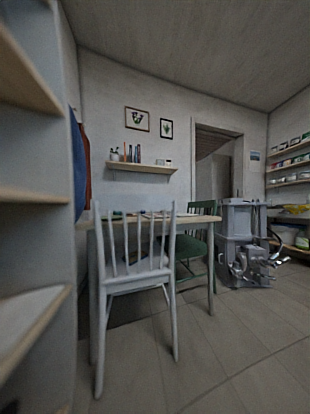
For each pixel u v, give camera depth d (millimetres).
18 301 284
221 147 2468
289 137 1454
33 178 316
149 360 480
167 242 888
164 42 941
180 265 1213
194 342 537
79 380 442
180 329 589
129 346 526
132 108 1078
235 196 1649
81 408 392
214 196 2160
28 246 316
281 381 446
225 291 841
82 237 908
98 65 1002
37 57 317
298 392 430
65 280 343
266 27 918
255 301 760
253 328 601
